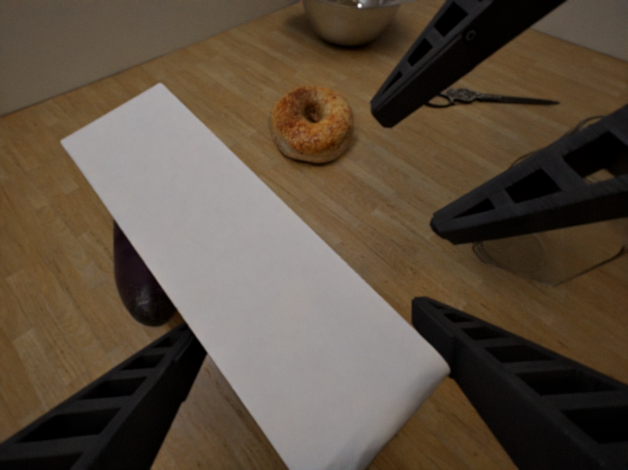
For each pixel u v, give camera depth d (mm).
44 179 279
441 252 249
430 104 352
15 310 214
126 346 203
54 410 58
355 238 254
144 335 207
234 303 81
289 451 67
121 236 201
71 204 264
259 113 339
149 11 357
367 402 69
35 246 241
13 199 265
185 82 367
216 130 322
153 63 387
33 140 305
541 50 431
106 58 355
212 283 84
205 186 97
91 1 317
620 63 416
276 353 75
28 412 182
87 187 275
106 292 222
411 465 173
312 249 86
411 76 83
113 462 50
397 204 275
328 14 368
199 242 89
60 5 302
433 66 81
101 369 195
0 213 257
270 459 172
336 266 83
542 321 220
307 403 70
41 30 304
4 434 176
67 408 59
